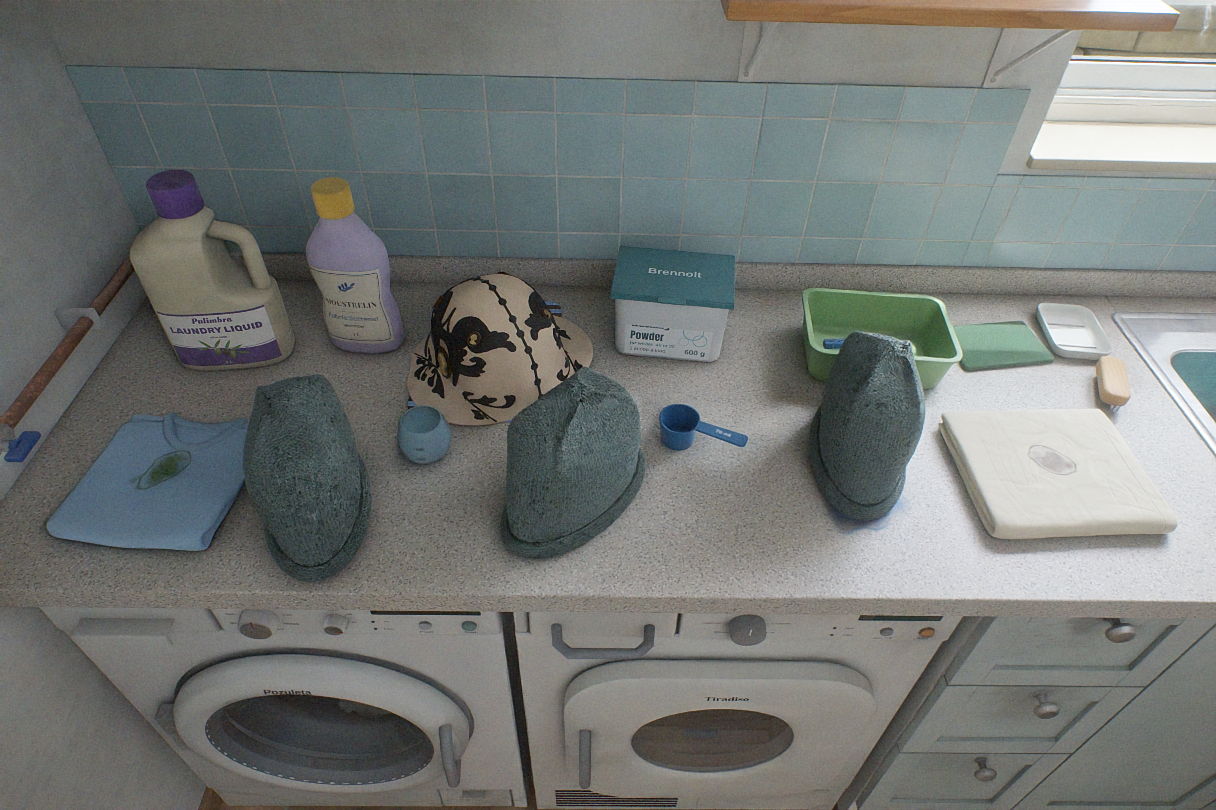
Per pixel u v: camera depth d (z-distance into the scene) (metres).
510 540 0.920
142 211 1.230
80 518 0.923
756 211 1.235
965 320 1.286
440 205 1.225
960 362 1.204
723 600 0.901
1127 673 1.075
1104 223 1.253
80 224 1.113
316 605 0.904
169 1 1.021
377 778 1.330
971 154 1.169
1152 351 1.237
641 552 0.938
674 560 0.931
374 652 1.095
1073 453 1.034
